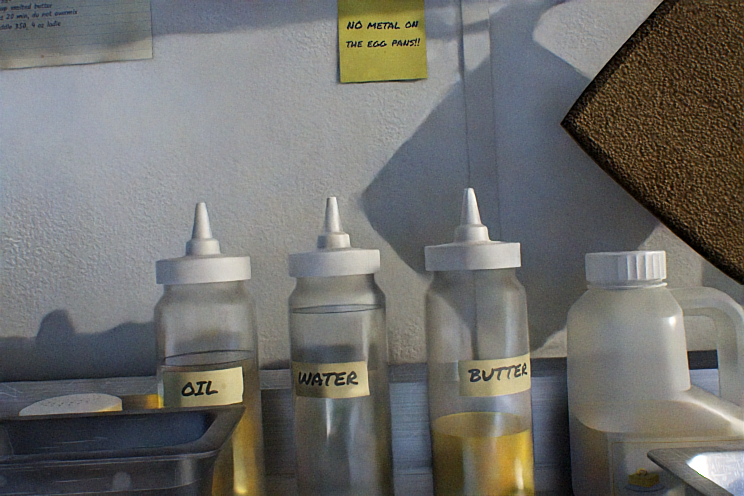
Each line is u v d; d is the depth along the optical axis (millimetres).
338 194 603
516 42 599
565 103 598
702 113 531
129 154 607
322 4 603
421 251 601
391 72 600
